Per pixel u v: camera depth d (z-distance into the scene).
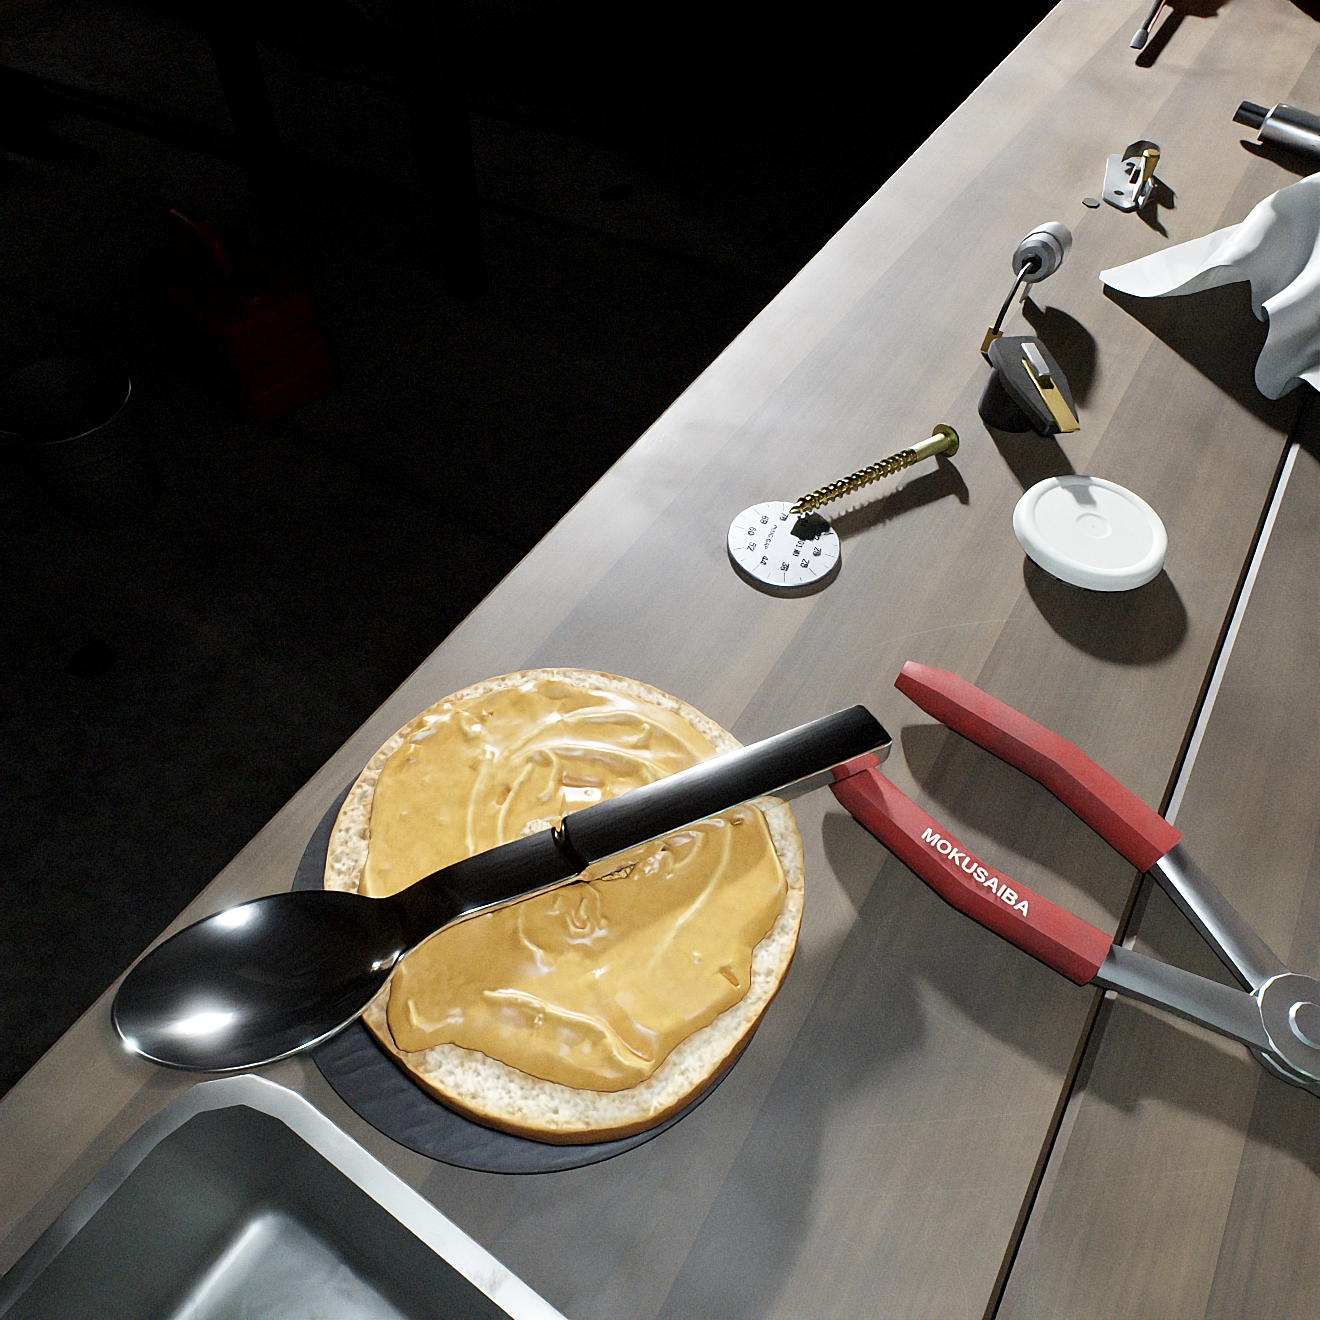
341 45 2.524
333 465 1.617
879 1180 0.214
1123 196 0.466
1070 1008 0.238
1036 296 0.417
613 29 2.650
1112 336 0.402
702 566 0.318
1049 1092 0.227
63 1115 0.215
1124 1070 0.230
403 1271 0.188
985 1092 0.226
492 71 2.474
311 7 2.651
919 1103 0.224
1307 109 0.532
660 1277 0.202
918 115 2.432
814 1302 0.201
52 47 2.449
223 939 0.213
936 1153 0.218
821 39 2.668
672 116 2.374
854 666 0.297
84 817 1.228
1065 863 0.261
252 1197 0.202
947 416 0.368
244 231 2.007
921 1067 0.229
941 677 0.276
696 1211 0.209
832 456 0.352
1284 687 0.299
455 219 1.756
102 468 1.414
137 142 2.196
